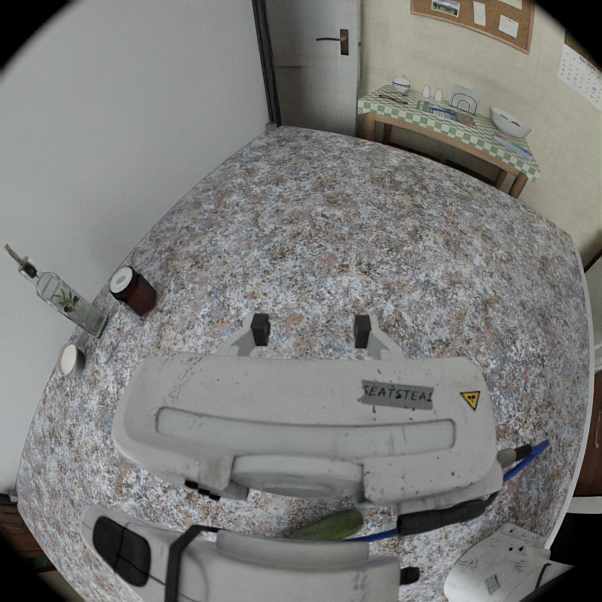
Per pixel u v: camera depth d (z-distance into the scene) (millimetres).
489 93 714
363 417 106
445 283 418
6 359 249
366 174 582
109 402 347
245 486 106
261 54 510
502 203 528
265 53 504
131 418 99
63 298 307
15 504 168
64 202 307
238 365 131
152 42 255
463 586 132
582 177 637
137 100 331
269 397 116
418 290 415
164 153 473
